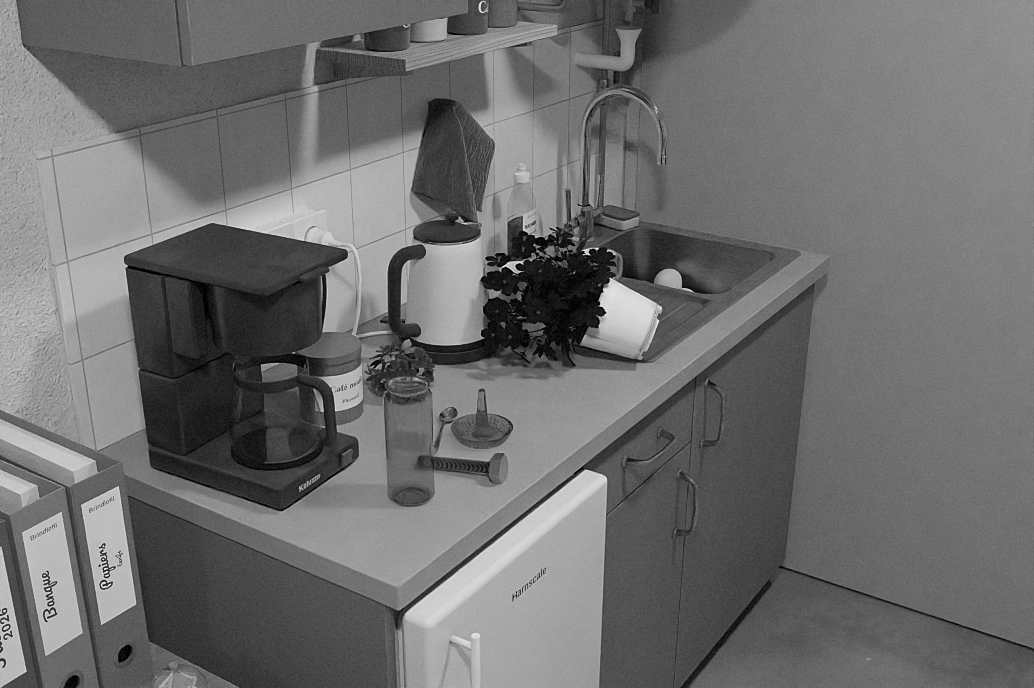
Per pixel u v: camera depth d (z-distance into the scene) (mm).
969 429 2690
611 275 2010
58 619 1401
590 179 2863
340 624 1556
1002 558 2747
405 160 2248
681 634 2441
